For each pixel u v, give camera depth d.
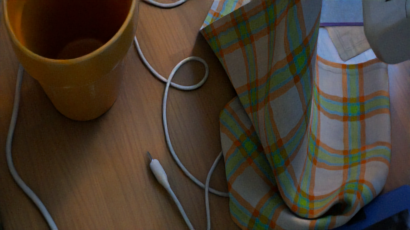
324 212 0.711
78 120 0.786
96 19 0.807
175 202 0.744
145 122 0.791
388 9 0.529
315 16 0.661
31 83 0.809
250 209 0.731
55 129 0.784
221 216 0.745
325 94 0.809
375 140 0.767
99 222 0.738
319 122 0.781
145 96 0.806
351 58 0.836
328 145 0.777
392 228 0.725
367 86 0.810
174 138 0.784
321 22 0.855
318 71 0.816
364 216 0.728
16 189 0.751
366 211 0.734
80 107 0.755
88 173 0.762
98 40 0.822
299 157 0.714
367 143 0.771
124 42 0.696
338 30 0.852
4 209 0.740
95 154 0.772
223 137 0.773
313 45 0.676
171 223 0.740
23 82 0.809
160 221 0.741
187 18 0.854
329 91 0.813
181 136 0.785
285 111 0.682
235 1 0.864
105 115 0.794
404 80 0.825
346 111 0.803
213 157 0.775
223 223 0.742
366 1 0.545
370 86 0.808
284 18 0.660
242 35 0.757
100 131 0.785
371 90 0.805
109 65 0.695
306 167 0.744
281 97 0.678
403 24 0.516
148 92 0.808
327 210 0.745
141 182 0.760
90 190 0.754
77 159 0.769
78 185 0.756
